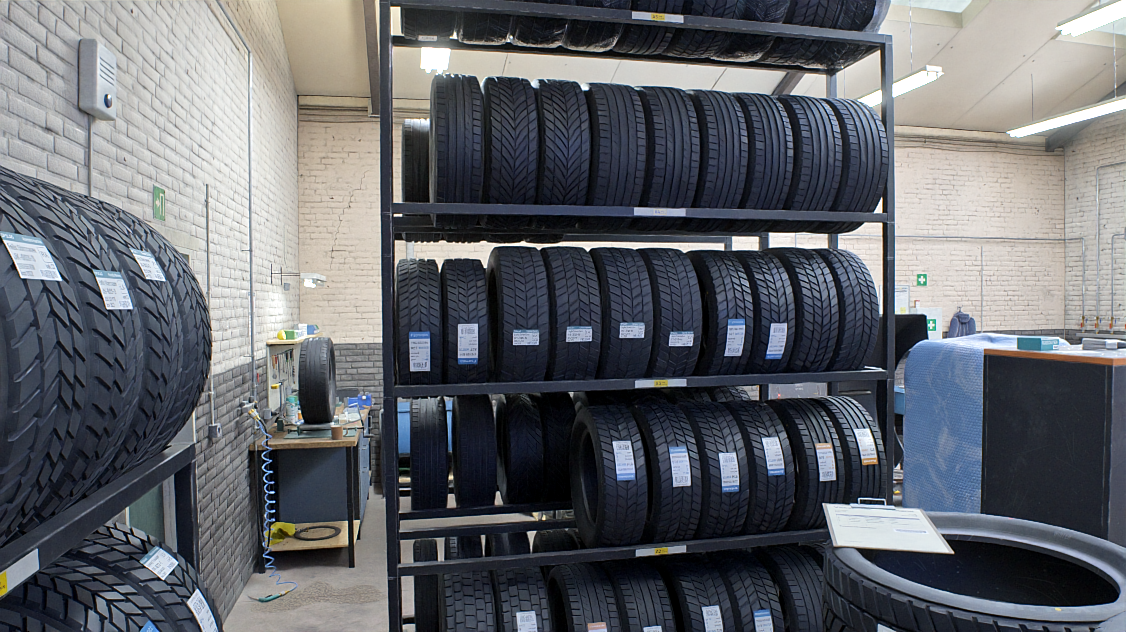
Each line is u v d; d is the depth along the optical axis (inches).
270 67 223.79
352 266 284.57
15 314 30.17
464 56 265.44
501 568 111.09
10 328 29.73
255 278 200.80
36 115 80.46
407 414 266.58
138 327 43.89
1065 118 283.83
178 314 52.50
